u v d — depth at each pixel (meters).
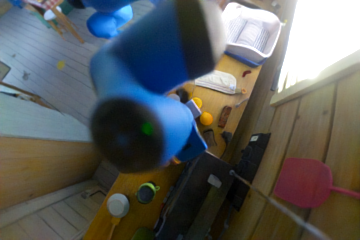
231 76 0.653
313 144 0.259
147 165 0.093
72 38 1.903
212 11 0.096
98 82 0.112
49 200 0.787
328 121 0.244
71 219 0.787
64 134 0.873
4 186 0.527
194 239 0.310
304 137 0.294
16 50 1.927
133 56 0.113
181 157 0.237
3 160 0.485
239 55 0.654
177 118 0.109
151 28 0.105
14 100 0.825
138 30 0.109
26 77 1.765
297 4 0.597
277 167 0.335
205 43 0.104
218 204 0.329
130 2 0.200
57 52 1.848
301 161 0.260
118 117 0.083
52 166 0.796
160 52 0.110
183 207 0.330
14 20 2.152
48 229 0.627
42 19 1.730
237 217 0.377
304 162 0.252
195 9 0.092
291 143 0.328
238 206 0.389
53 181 0.860
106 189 1.356
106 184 1.383
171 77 0.130
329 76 0.265
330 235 0.151
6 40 2.015
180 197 0.336
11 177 0.548
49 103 1.639
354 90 0.209
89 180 1.351
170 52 0.110
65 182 0.999
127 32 0.114
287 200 0.244
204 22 0.094
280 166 0.329
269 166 0.368
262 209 0.307
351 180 0.160
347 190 0.152
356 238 0.130
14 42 1.984
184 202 0.333
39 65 1.806
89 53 1.808
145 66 0.117
